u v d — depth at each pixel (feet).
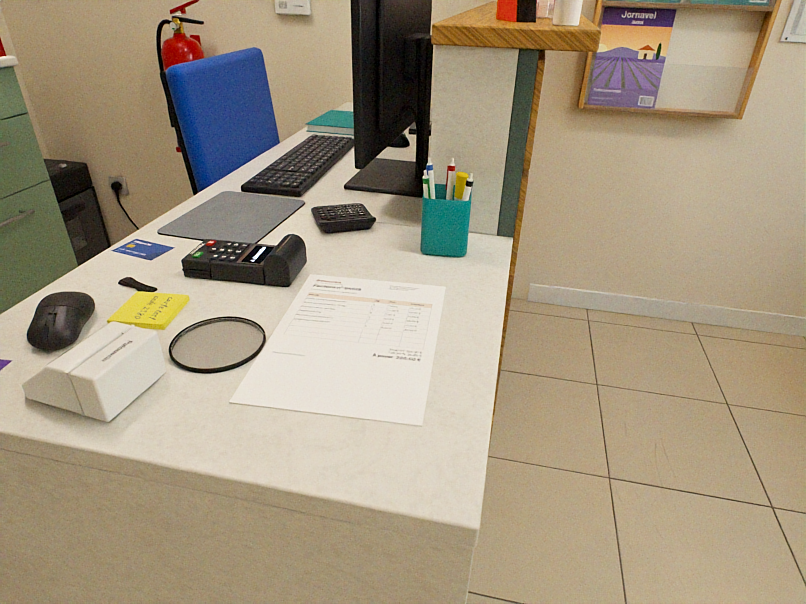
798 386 5.893
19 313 2.372
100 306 2.437
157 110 7.142
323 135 4.873
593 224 6.642
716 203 6.209
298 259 2.682
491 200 3.118
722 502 4.546
